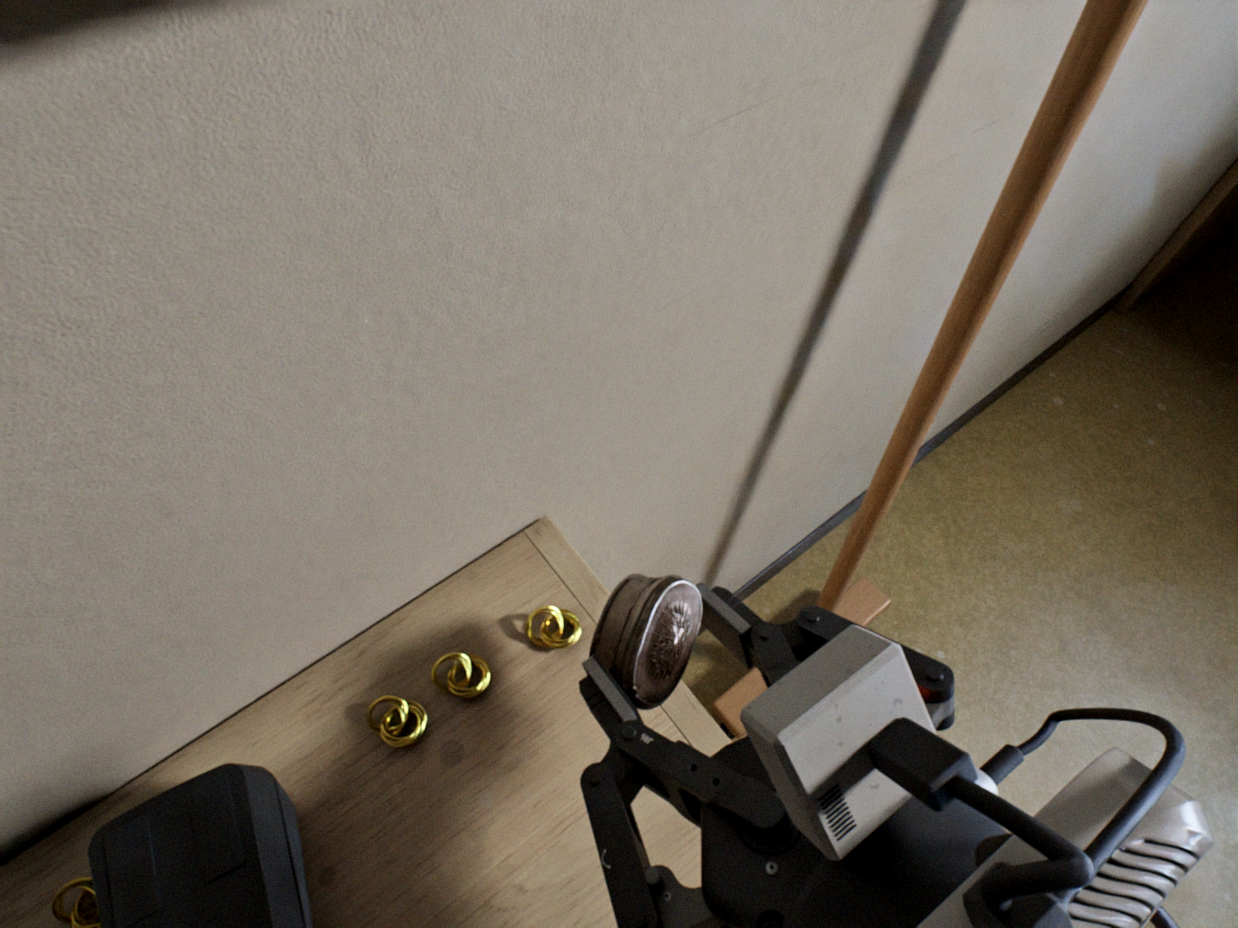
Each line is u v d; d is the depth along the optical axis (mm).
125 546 235
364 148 191
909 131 378
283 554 291
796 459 700
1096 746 942
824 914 167
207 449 228
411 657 367
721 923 202
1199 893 850
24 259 159
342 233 205
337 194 196
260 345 214
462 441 316
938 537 1115
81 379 186
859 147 357
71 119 146
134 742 317
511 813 328
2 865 312
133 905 250
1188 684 992
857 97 325
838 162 354
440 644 372
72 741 288
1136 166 748
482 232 238
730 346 423
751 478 646
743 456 586
